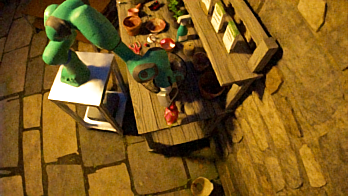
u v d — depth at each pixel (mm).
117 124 1634
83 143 1822
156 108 1114
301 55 547
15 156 1696
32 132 1827
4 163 1646
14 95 1997
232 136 1252
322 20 431
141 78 813
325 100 487
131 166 1759
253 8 729
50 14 691
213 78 1122
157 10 1461
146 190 1671
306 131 598
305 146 602
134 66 807
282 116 723
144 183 1697
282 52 636
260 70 755
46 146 1777
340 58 407
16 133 1804
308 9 467
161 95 887
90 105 1200
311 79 527
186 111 1115
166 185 1700
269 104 787
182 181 1721
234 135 1215
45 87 2063
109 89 2089
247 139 1056
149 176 1727
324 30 442
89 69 1284
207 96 1088
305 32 507
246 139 1070
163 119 1088
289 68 621
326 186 514
